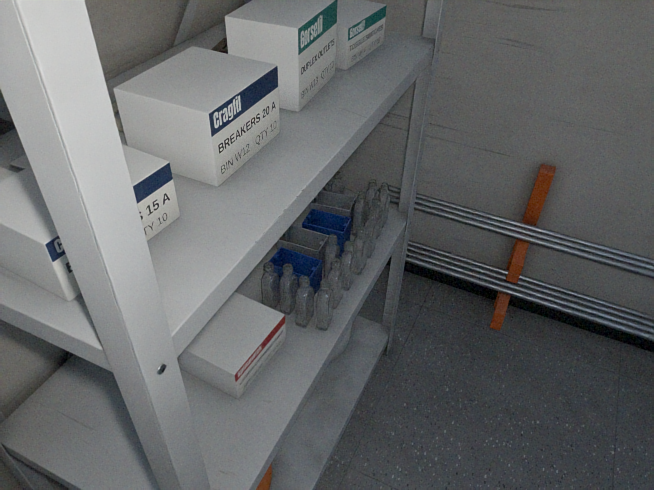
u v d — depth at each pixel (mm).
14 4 244
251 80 629
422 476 1330
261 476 817
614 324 1485
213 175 616
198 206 596
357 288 1101
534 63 1309
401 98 1517
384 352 1619
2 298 482
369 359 1487
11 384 863
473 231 1680
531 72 1325
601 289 1605
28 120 291
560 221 1530
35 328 478
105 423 854
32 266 475
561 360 1616
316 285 1072
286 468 1242
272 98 680
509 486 1317
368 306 1761
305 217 1277
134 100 599
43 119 285
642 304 1575
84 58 284
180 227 567
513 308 1774
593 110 1315
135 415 488
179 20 967
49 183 319
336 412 1358
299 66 734
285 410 881
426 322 1716
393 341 1652
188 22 972
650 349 1648
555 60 1285
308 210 1299
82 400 884
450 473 1338
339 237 1138
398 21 1391
